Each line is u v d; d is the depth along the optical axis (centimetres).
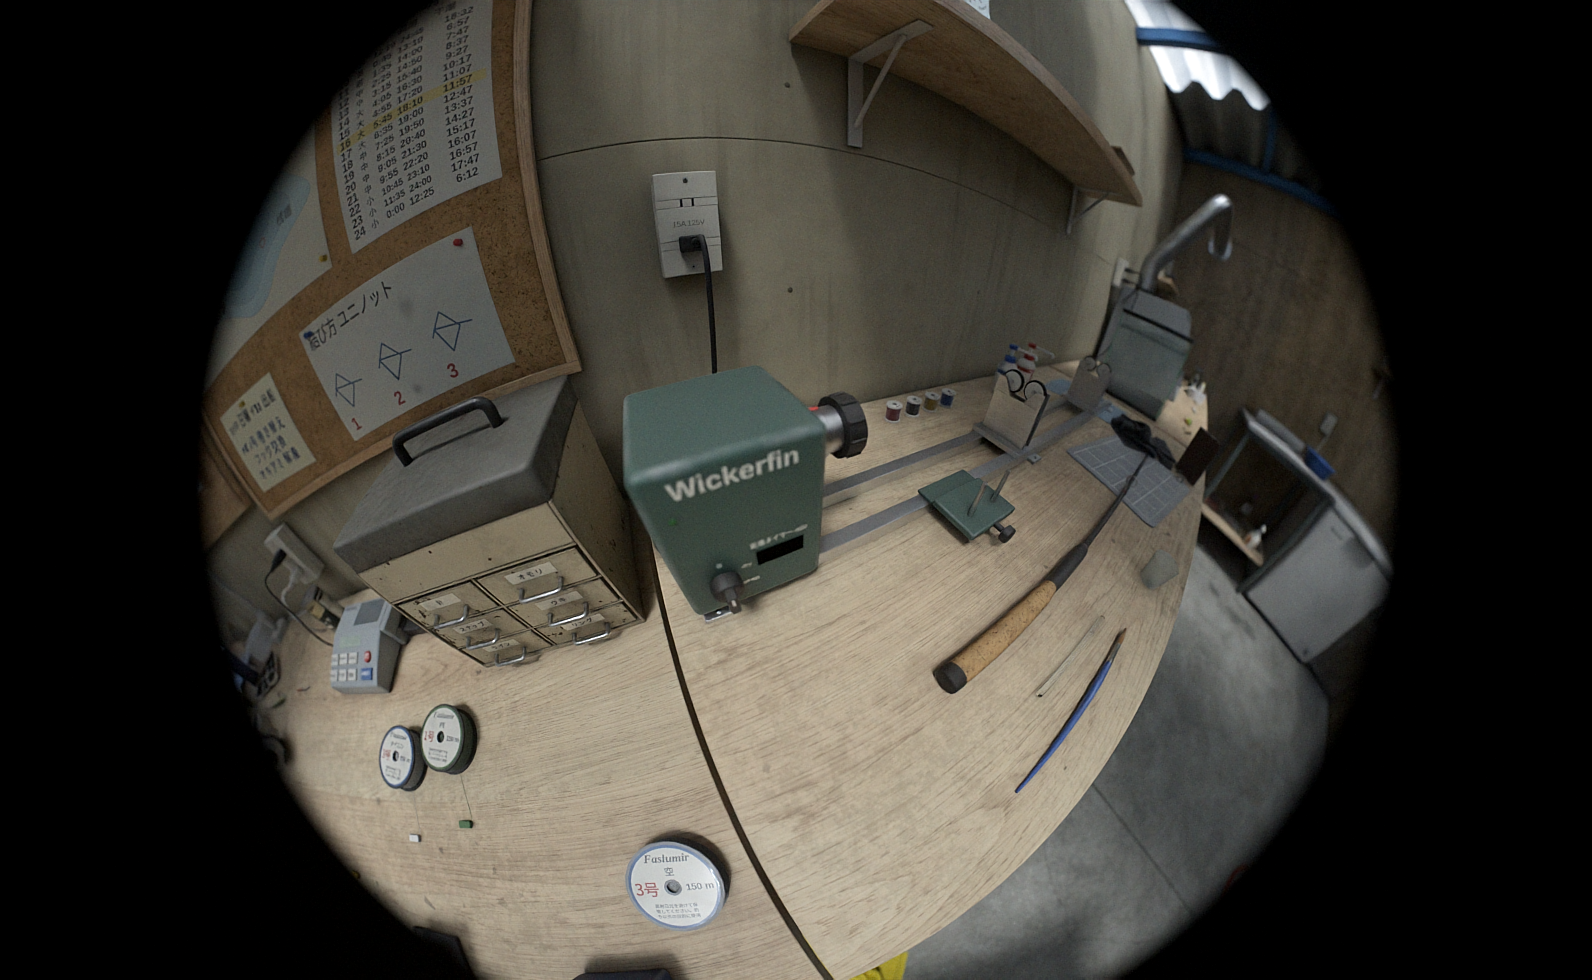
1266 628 53.9
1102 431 55.2
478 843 8.9
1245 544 76.6
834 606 28.6
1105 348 99.9
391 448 23.3
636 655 29.2
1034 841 10.5
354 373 15.3
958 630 25.9
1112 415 62.2
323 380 12.2
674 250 28.7
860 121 26.8
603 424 40.1
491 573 19.4
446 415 17.9
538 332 28.0
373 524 11.5
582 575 24.3
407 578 14.5
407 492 14.4
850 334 50.2
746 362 45.2
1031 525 35.4
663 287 33.5
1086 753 14.7
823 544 32.0
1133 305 79.3
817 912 9.0
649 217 27.5
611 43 11.5
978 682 21.8
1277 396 60.8
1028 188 43.7
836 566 32.2
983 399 63.4
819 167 31.1
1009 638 22.5
